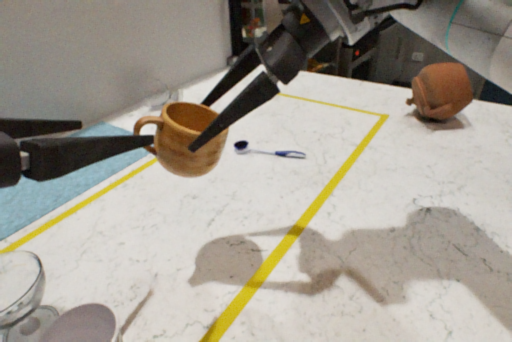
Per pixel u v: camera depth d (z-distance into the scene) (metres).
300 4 0.319
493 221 0.554
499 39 0.266
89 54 0.882
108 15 0.894
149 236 0.546
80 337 0.347
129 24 0.958
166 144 0.366
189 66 1.224
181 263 0.495
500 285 0.446
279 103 1.028
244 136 0.844
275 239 0.533
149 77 1.080
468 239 0.520
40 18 0.754
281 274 0.474
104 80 0.944
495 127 0.855
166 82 1.150
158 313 0.425
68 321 0.331
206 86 1.187
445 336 0.388
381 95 1.069
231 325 0.409
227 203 0.615
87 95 0.913
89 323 0.347
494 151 0.751
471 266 0.475
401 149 0.768
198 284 0.462
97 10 0.864
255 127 0.887
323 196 0.625
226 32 1.346
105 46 0.915
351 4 0.266
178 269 0.486
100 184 0.678
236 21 1.322
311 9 0.311
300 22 0.318
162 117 0.364
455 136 0.817
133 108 1.029
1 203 0.626
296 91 1.117
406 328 0.399
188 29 1.163
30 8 0.731
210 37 1.273
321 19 0.313
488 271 0.466
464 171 0.684
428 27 0.341
